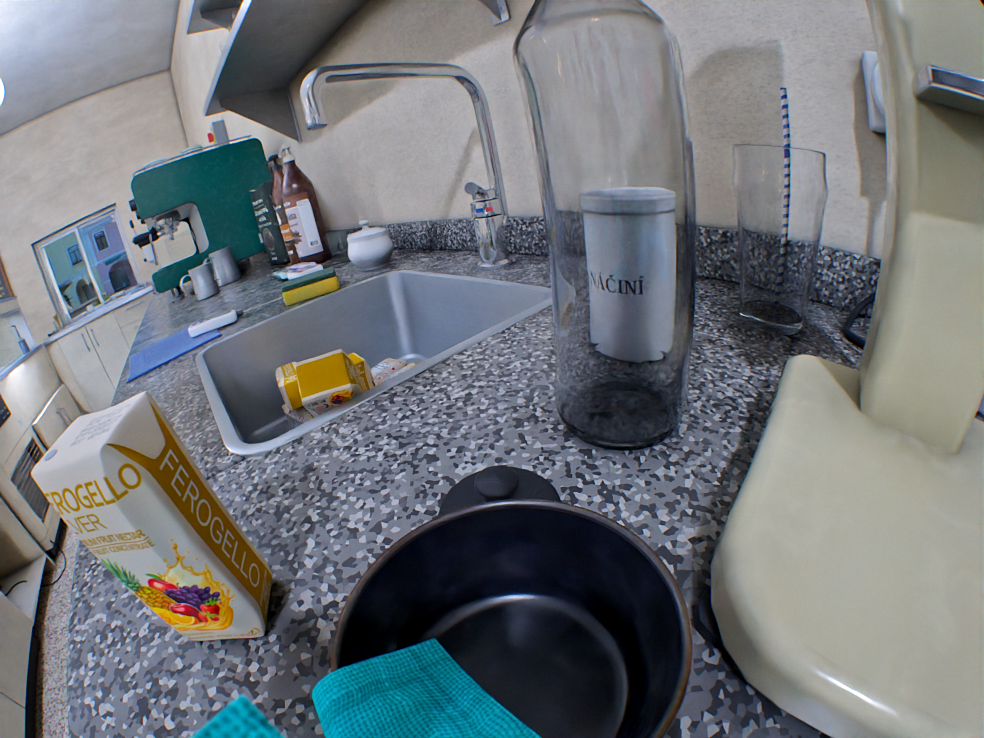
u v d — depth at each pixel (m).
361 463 0.224
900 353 0.081
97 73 1.829
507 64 0.439
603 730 0.079
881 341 0.090
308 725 0.100
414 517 0.180
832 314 0.240
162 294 1.687
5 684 0.587
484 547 0.118
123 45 1.666
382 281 0.655
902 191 0.060
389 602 0.105
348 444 0.244
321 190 1.092
